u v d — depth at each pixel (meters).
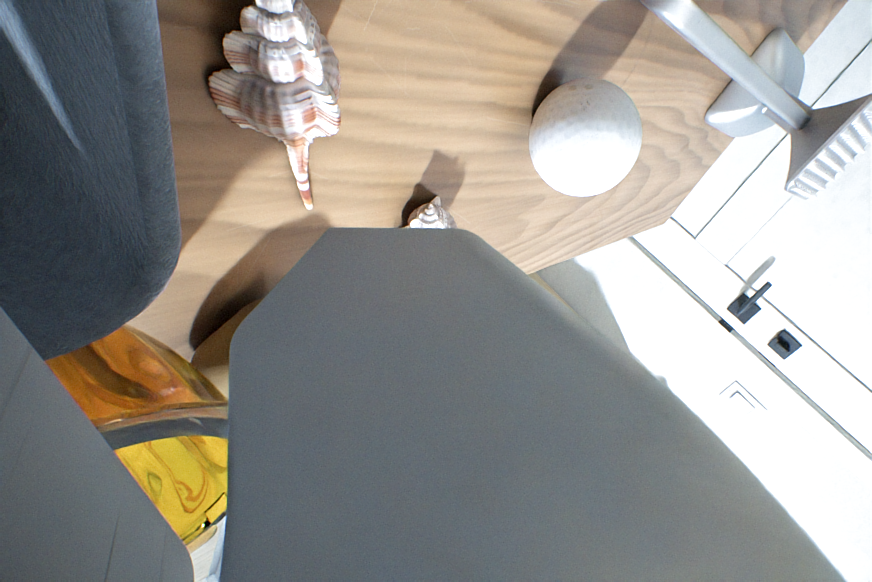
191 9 0.104
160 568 0.081
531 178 0.255
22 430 0.057
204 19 0.107
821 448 1.481
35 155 0.088
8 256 0.086
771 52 0.326
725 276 1.503
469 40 0.160
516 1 0.161
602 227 0.389
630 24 0.213
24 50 0.074
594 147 0.192
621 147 0.194
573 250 0.383
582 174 0.199
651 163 0.357
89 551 0.064
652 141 0.328
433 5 0.142
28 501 0.056
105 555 0.067
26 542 0.054
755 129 0.373
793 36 0.361
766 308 1.460
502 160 0.225
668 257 1.589
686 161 0.409
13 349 0.059
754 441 1.594
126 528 0.074
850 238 1.301
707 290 1.546
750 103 0.340
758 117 0.351
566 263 1.816
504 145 0.217
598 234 0.395
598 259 1.736
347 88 0.143
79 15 0.061
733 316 1.522
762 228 1.415
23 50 0.074
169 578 0.083
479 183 0.226
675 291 1.591
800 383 1.464
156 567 0.080
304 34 0.104
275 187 0.152
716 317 1.552
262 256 0.169
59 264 0.087
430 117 0.174
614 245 1.668
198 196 0.136
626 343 1.765
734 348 1.532
